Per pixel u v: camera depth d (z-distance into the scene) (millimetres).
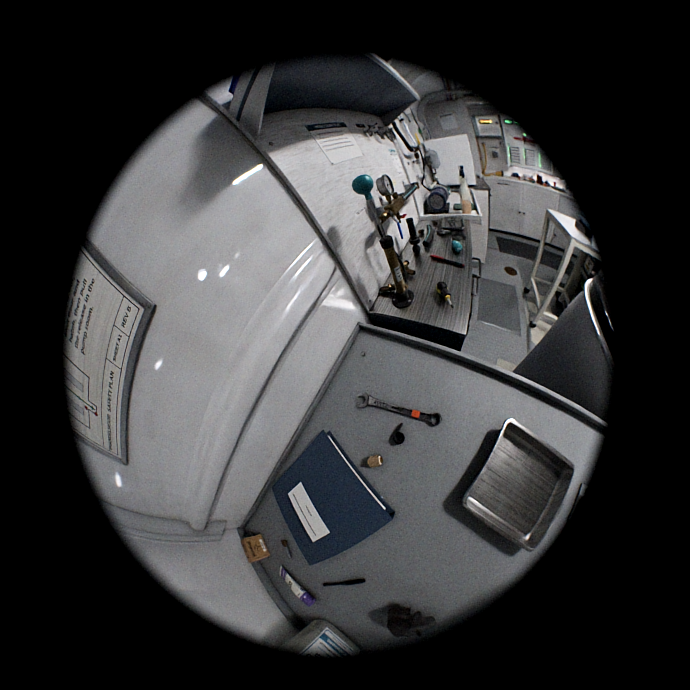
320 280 288
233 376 240
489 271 975
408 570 100
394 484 231
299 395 389
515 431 125
